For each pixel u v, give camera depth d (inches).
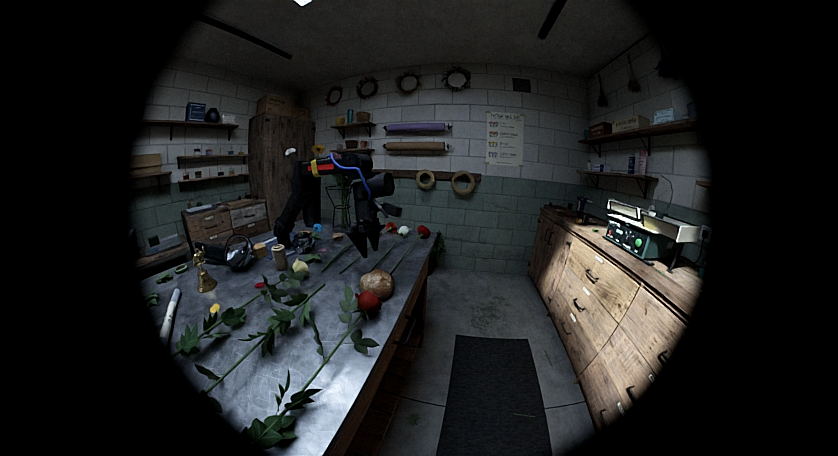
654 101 20.50
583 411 13.30
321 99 86.58
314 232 31.82
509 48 49.69
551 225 56.80
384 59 65.36
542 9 26.63
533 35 38.81
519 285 68.00
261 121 58.33
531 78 59.78
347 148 79.57
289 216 22.68
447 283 72.75
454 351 39.13
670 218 15.24
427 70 70.49
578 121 57.53
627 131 29.46
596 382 15.07
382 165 84.21
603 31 23.39
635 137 30.06
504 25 38.06
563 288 41.34
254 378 5.60
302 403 5.08
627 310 16.61
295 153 78.82
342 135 86.89
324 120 88.26
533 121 63.68
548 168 65.63
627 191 36.63
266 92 66.97
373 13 36.68
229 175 53.33
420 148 73.49
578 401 16.22
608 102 41.20
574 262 38.83
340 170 18.27
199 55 24.61
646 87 21.85
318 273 20.35
